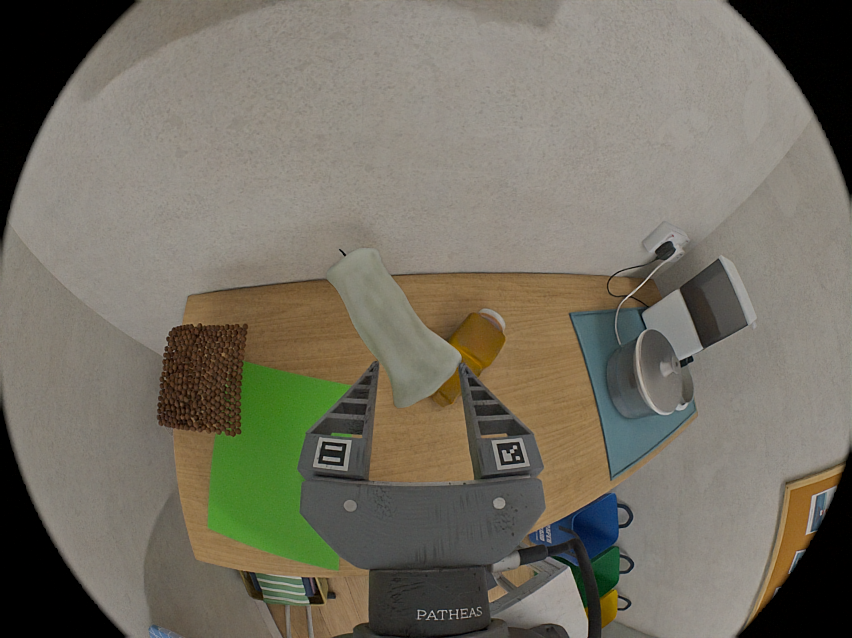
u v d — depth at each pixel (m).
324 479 0.110
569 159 0.286
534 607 0.302
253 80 0.130
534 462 0.121
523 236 0.444
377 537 0.082
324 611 0.663
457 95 0.200
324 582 0.714
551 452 0.403
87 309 0.242
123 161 0.109
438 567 0.074
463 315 0.479
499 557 0.077
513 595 0.339
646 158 0.267
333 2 0.085
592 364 0.494
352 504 0.092
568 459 0.402
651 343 0.422
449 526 0.088
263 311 0.404
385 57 0.151
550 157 0.284
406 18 0.115
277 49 0.111
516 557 0.082
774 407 0.239
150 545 0.228
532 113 0.222
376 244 0.405
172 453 0.530
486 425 0.148
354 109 0.198
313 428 0.129
